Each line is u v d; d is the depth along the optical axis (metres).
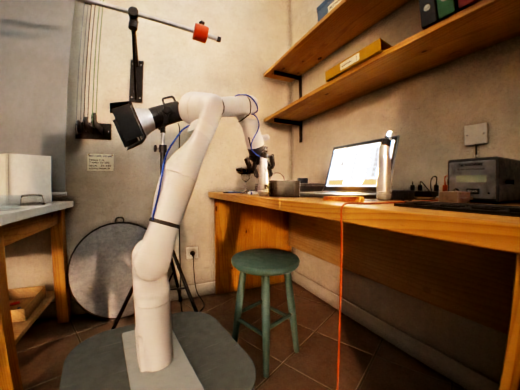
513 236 0.237
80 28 1.284
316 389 0.837
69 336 1.103
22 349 0.966
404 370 0.904
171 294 1.541
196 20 1.573
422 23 0.684
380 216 0.405
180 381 0.523
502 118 0.703
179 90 1.544
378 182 0.660
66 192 1.176
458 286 0.796
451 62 0.838
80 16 1.279
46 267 1.252
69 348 1.014
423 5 0.675
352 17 1.097
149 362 0.549
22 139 1.083
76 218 1.316
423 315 0.955
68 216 1.298
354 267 1.260
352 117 1.322
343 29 1.195
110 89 1.372
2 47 1.020
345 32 1.219
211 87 1.633
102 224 1.375
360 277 1.281
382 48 0.880
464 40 0.694
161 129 1.218
